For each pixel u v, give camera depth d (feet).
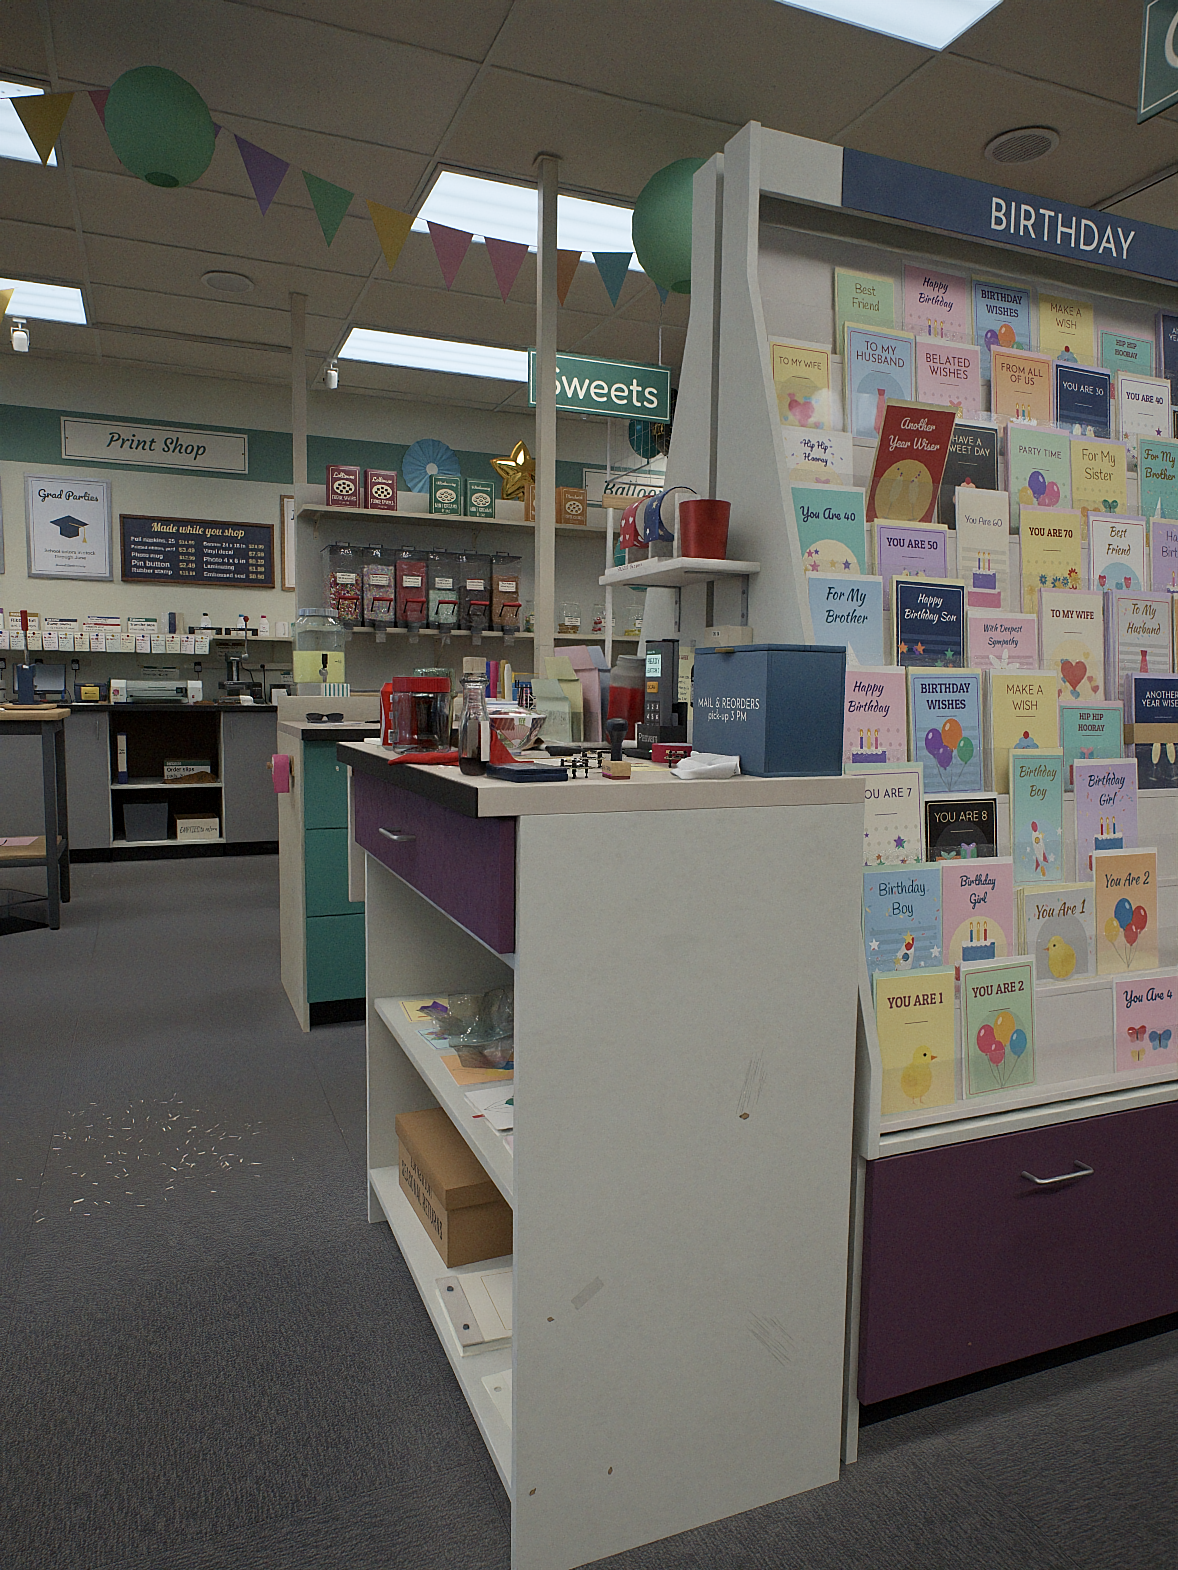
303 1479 4.456
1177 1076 5.098
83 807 19.263
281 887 11.678
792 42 10.064
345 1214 6.692
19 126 11.640
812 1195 4.291
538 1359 3.880
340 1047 9.778
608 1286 3.964
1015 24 9.750
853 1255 4.492
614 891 3.817
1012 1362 5.141
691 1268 4.099
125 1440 4.672
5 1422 4.776
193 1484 4.420
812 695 4.148
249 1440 4.682
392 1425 4.788
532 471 21.783
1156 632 5.726
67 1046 9.712
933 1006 4.628
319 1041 9.935
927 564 5.291
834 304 5.502
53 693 19.707
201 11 9.707
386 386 21.789
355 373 20.909
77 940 13.700
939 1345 4.636
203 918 15.076
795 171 5.161
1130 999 5.113
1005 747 5.179
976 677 5.110
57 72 10.664
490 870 3.770
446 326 18.106
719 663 4.395
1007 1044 4.816
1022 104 11.066
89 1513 4.259
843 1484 4.466
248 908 15.787
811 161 5.189
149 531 21.068
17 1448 4.615
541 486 12.610
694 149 12.079
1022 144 11.808
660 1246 4.035
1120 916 5.235
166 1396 4.964
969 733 5.093
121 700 20.299
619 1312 3.993
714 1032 4.037
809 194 5.202
